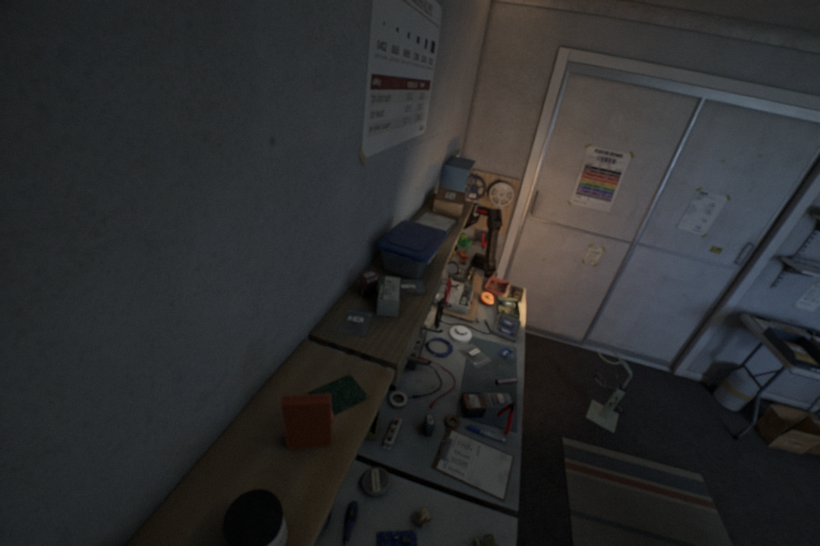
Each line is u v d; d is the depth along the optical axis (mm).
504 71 2098
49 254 241
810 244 1987
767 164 1920
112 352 312
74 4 212
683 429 2211
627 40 1822
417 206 1497
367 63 674
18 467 249
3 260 214
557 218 2463
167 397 396
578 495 1744
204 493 441
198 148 352
